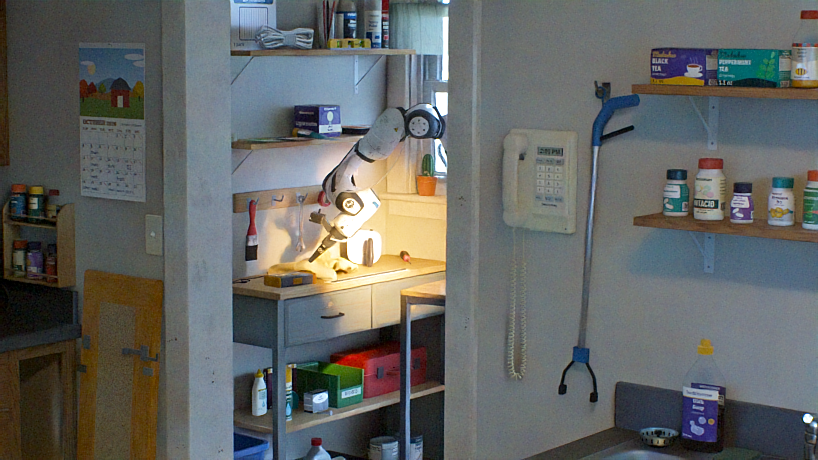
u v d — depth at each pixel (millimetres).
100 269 4619
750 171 3275
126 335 4506
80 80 4588
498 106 3665
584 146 3526
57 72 4660
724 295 3340
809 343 3227
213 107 4392
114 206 4554
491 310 3732
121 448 4529
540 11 3567
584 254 3552
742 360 3327
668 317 3431
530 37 3591
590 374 3572
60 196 4705
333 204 6099
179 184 4352
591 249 3510
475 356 3765
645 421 3466
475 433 3792
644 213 3445
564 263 3589
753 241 3286
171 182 4366
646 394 3458
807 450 3120
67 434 4723
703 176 3221
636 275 3472
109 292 4548
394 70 6228
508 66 3636
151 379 4448
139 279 4470
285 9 5803
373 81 6224
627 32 3430
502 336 3719
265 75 5750
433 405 6284
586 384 3581
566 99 3545
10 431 4559
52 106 4690
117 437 4539
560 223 3548
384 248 6362
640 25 3408
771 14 3214
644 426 3469
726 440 3344
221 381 4506
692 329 3396
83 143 4603
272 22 5657
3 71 4797
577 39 3512
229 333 4515
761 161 3258
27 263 4747
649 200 3434
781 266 3251
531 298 3656
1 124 4784
